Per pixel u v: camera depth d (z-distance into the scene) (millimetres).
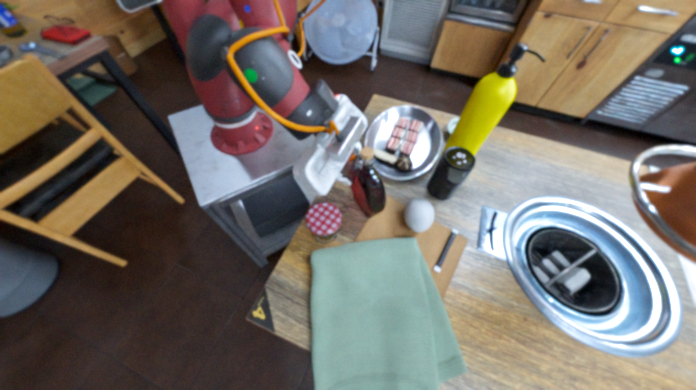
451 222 564
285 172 773
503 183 627
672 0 1177
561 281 550
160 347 1027
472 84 2076
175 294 1140
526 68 1621
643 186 341
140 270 1196
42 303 1110
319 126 424
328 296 459
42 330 1053
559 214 610
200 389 954
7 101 678
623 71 1446
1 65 837
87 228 1311
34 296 1094
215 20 491
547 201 597
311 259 487
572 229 596
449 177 482
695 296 484
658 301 489
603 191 619
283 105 387
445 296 477
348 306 450
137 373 978
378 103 793
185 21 516
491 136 719
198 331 1060
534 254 656
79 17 1858
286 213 1106
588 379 410
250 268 1210
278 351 1026
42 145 1072
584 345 436
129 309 1103
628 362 423
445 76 2134
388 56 2296
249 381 970
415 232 544
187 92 1956
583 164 666
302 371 990
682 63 1328
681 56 1309
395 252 496
